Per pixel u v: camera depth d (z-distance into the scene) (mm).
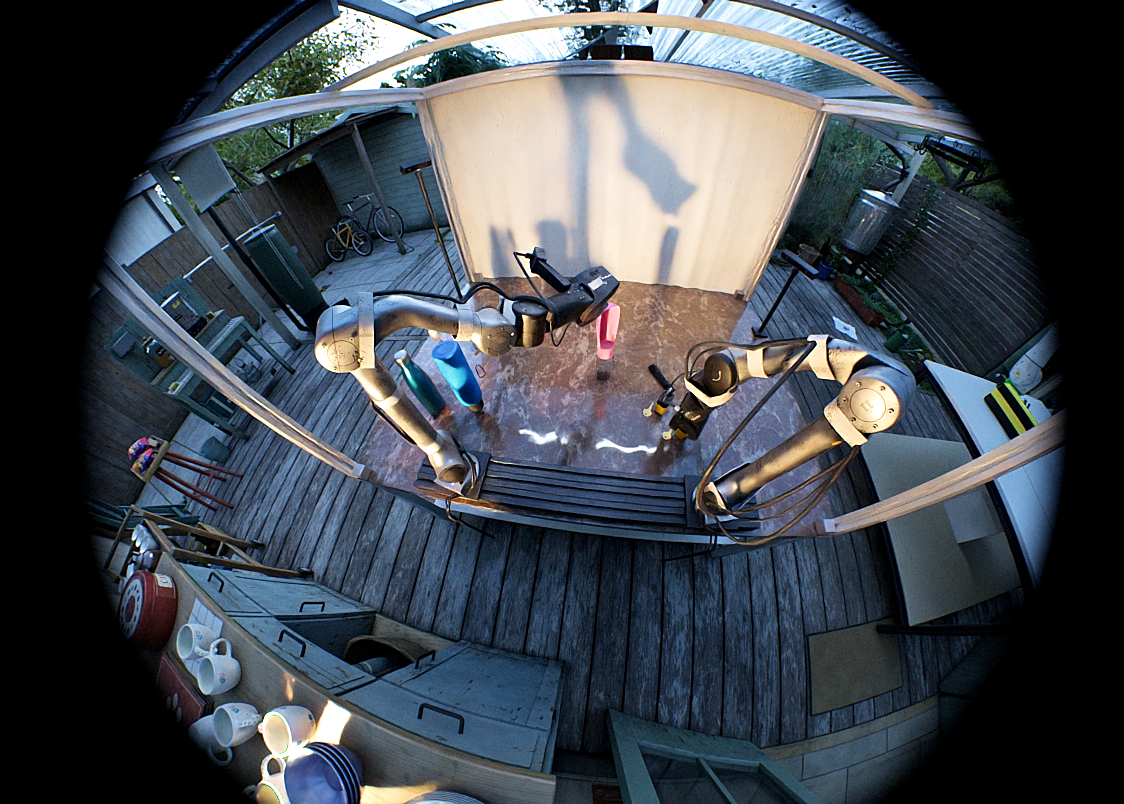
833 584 1033
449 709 442
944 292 1745
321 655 458
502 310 451
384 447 755
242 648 320
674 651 976
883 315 2179
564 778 592
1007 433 535
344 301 2458
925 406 1634
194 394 2020
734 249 994
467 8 743
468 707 467
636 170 813
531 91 616
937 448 1160
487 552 1268
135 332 816
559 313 467
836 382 1820
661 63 479
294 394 1973
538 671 795
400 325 301
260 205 2329
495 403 834
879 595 940
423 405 763
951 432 1451
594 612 1100
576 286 514
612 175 844
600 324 733
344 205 3679
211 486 1429
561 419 791
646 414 790
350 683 405
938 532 870
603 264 1184
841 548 1129
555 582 1183
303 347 2390
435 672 615
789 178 691
